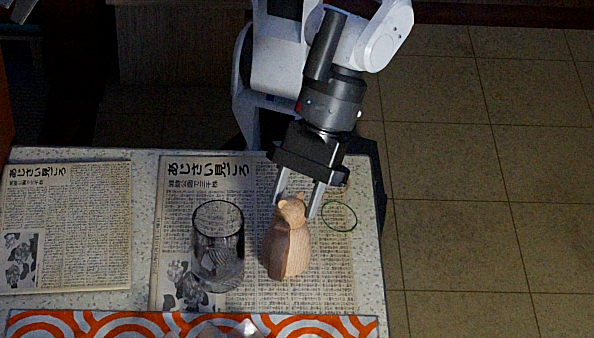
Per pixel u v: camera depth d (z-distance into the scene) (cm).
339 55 143.3
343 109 144.5
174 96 290.4
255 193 166.4
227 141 278.6
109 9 303.8
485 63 310.3
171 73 290.1
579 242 260.5
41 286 149.5
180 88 293.0
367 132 284.8
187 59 286.9
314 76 141.8
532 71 309.0
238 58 199.2
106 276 151.6
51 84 281.4
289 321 148.5
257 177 169.0
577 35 323.5
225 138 279.4
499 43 317.9
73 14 265.9
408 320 239.4
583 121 294.1
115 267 152.9
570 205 269.7
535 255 256.4
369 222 163.5
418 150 281.0
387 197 267.4
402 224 261.0
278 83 197.9
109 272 152.2
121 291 150.5
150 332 145.5
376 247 159.8
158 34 280.8
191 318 147.7
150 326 146.2
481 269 251.9
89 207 161.2
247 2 272.8
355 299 152.2
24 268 151.7
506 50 315.6
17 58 297.9
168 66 288.4
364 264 157.2
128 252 155.2
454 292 246.2
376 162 251.5
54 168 166.8
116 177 166.2
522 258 255.4
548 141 287.0
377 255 158.7
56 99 285.1
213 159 171.4
